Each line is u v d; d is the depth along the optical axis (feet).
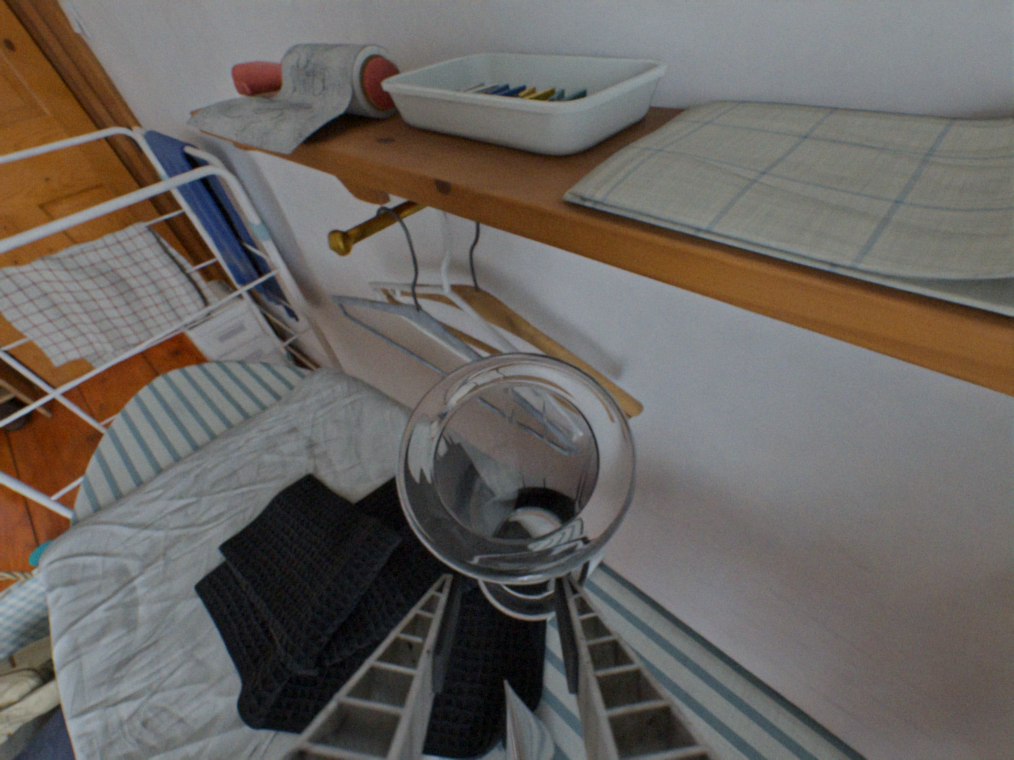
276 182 2.755
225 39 2.087
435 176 0.790
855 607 1.547
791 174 0.575
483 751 0.959
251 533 1.421
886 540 1.279
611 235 0.601
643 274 0.606
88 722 1.102
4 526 4.885
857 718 1.996
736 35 0.809
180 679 1.161
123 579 1.371
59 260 3.325
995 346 0.393
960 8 0.624
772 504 1.510
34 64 5.204
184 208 3.748
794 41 0.761
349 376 1.949
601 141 0.817
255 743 1.048
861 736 2.071
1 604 2.113
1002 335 0.386
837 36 0.723
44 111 5.419
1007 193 0.465
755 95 0.845
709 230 0.520
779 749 0.957
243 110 1.062
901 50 0.685
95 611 1.301
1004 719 1.397
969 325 0.397
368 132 1.042
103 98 5.842
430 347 2.711
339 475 1.581
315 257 3.125
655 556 2.378
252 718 1.028
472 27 1.165
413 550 1.340
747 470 1.491
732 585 2.020
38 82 5.279
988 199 0.469
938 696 1.539
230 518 1.498
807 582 1.641
